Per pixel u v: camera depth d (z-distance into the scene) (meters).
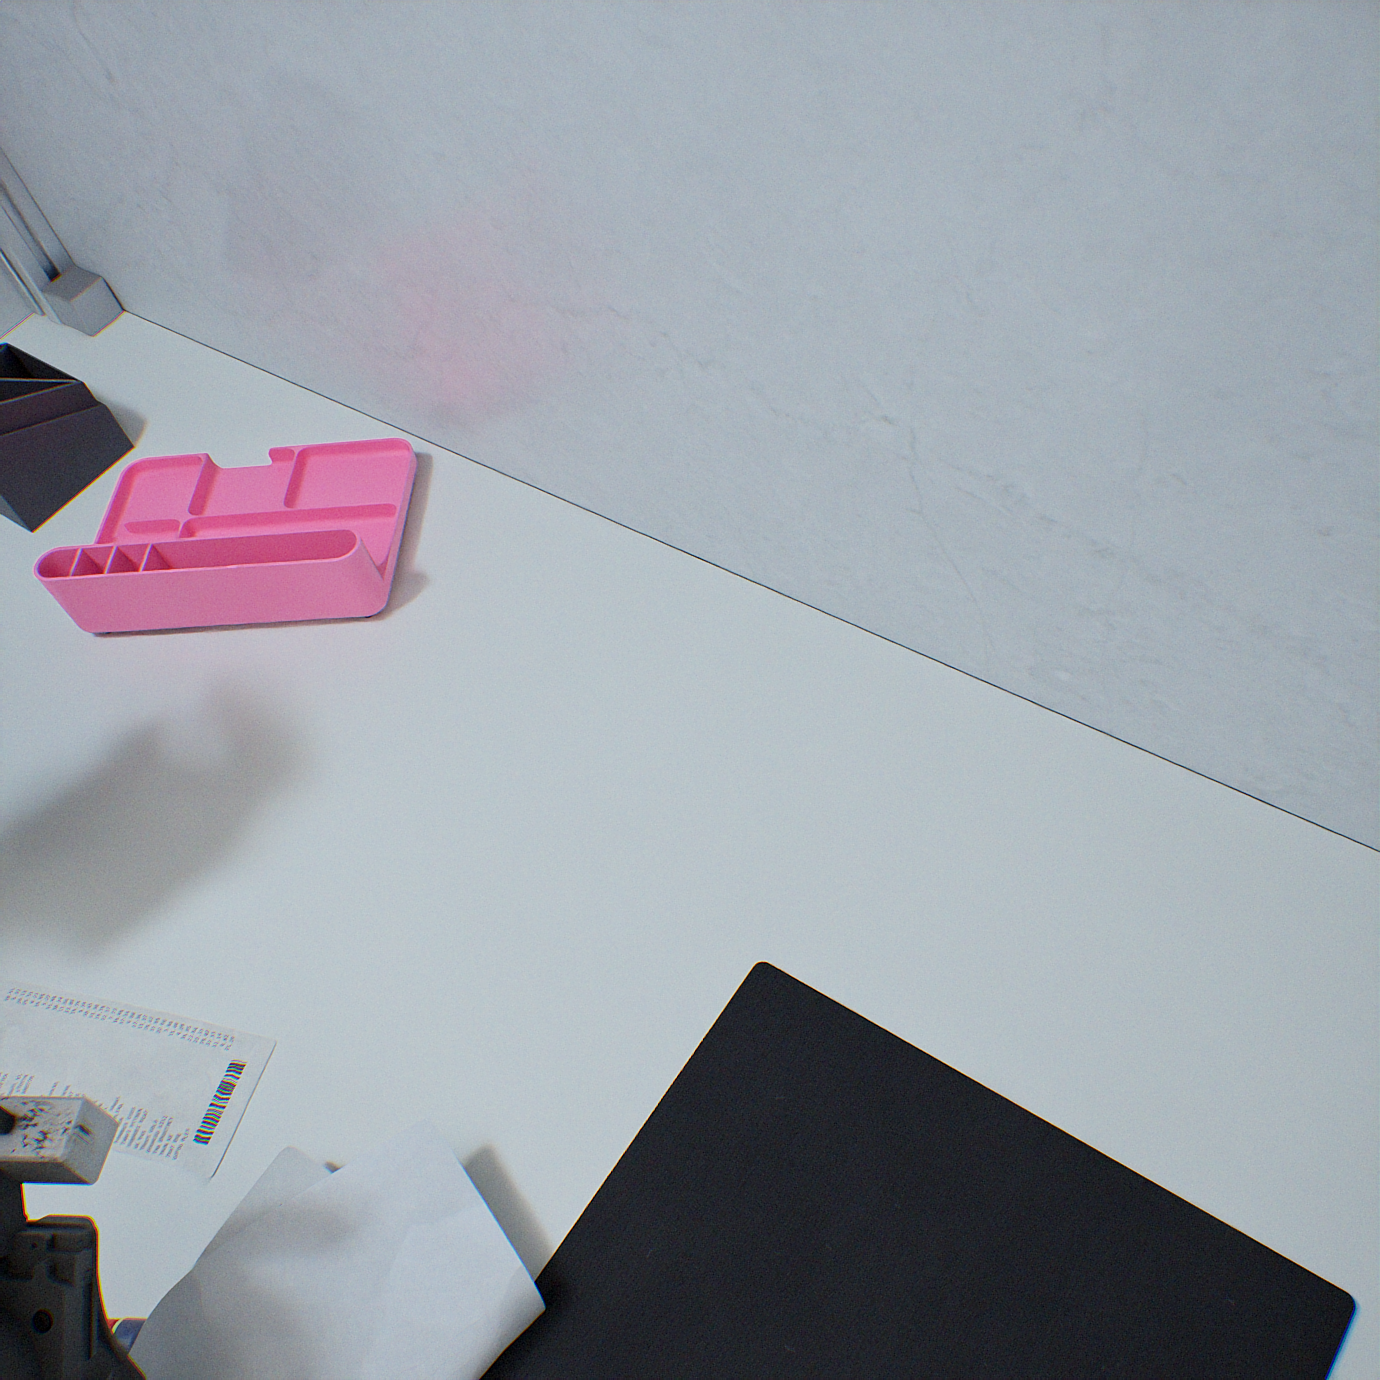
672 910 0.753
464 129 0.707
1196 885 0.717
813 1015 0.702
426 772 0.831
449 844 0.799
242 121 0.824
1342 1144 0.633
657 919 0.751
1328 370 0.514
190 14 0.772
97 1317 0.552
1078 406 0.602
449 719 0.852
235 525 0.961
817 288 0.642
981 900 0.730
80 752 0.879
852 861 0.755
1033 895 0.727
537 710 0.846
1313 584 0.600
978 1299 0.614
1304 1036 0.664
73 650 0.932
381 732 0.854
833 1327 0.616
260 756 0.856
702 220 0.653
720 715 0.824
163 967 0.779
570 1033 0.720
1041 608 0.726
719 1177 0.662
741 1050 0.697
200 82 0.819
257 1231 0.615
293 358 1.031
